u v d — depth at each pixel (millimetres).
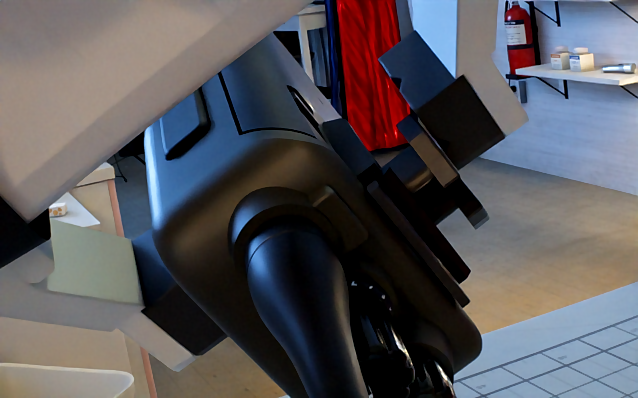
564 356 517
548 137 4845
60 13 119
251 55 182
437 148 152
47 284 154
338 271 126
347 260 143
